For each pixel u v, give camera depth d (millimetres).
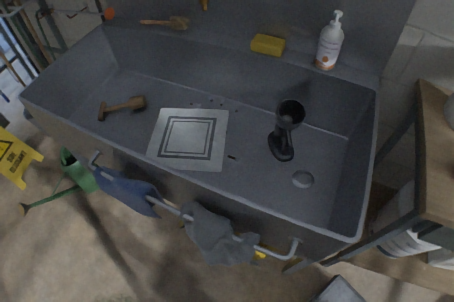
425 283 856
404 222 563
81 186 1393
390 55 682
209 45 887
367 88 731
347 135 929
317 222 757
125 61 1182
